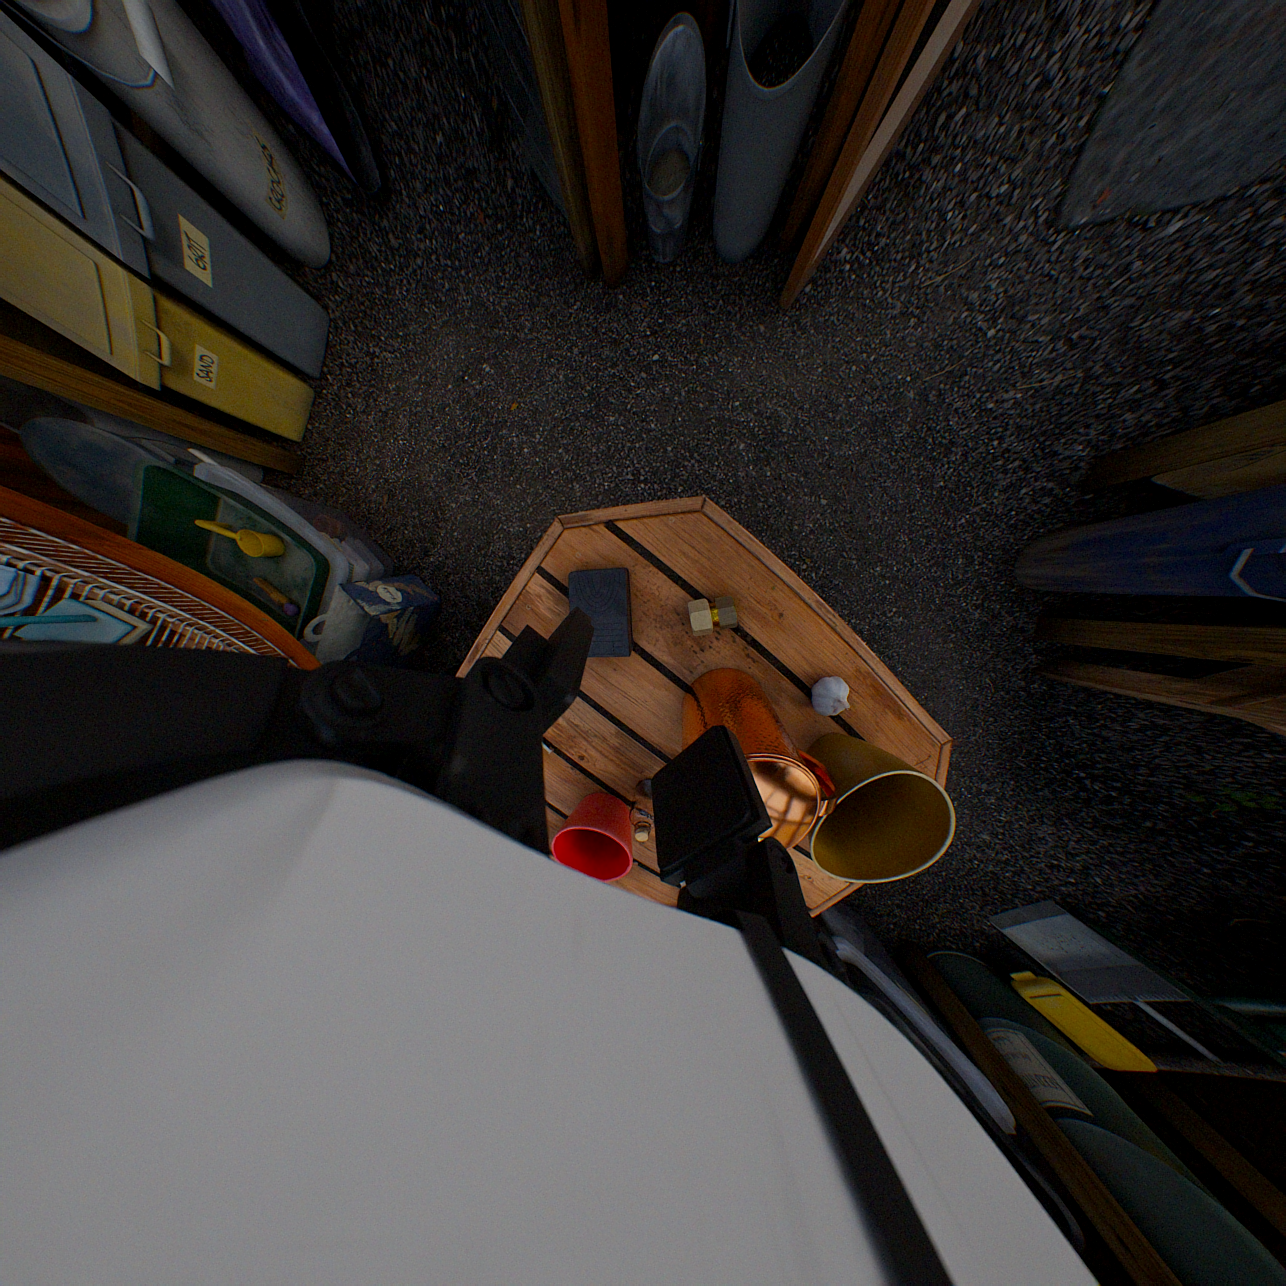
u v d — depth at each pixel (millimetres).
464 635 1356
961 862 1314
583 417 1132
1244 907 1211
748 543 399
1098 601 1040
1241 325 909
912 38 610
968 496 1009
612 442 1140
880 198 897
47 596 558
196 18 1058
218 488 937
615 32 916
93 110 887
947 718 1184
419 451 1220
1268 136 861
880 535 1083
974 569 1055
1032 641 1082
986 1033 1290
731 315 983
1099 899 1269
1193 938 1256
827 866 314
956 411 963
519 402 1141
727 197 821
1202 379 924
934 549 1063
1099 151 865
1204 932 1250
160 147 1108
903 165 884
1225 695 882
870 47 719
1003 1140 1013
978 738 1181
